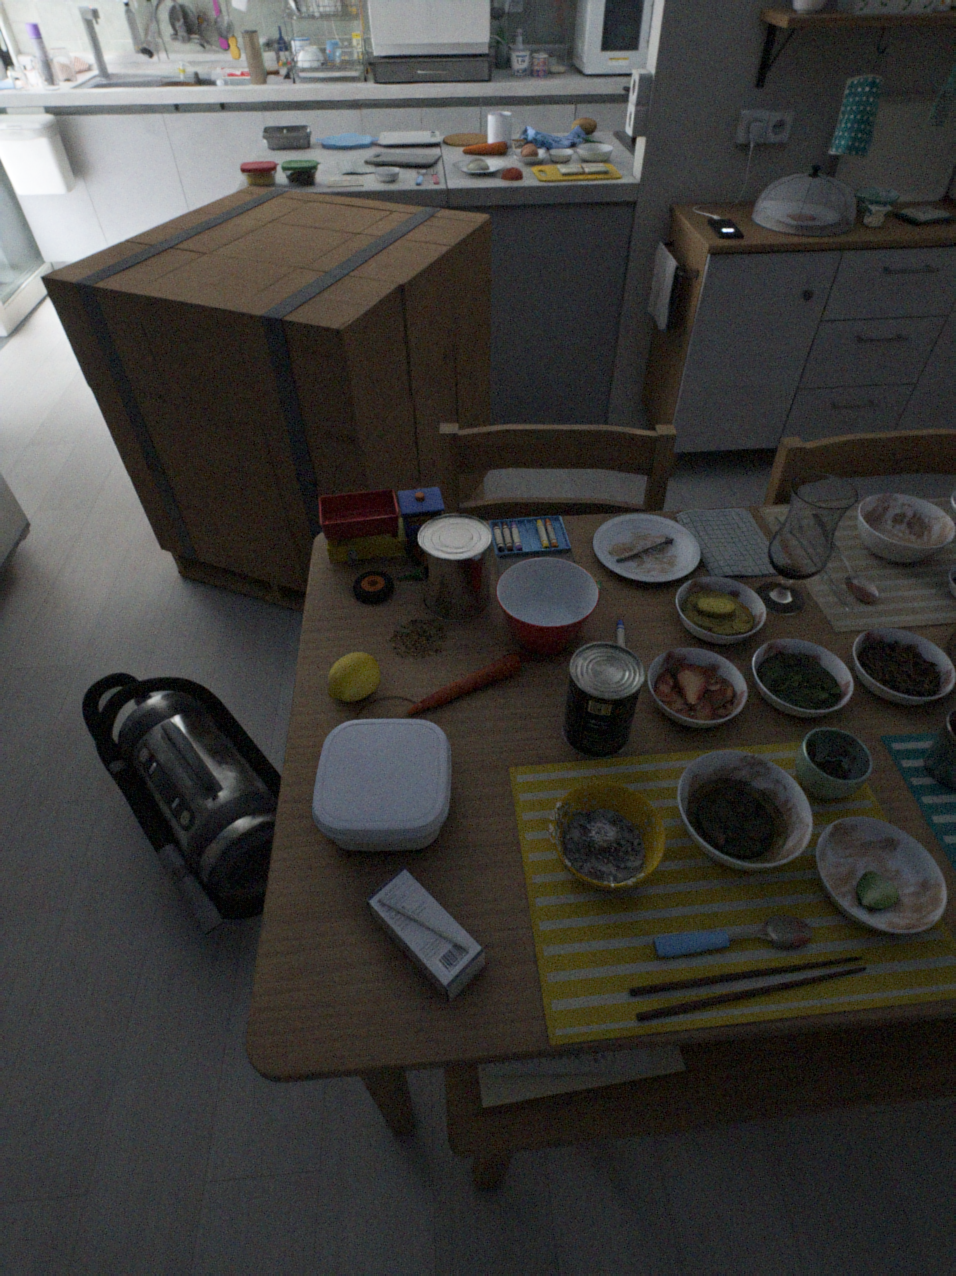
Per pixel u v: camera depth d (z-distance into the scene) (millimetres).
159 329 1528
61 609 2103
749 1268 1082
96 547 2306
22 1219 1126
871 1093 866
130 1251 1099
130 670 1934
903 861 746
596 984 673
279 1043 641
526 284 2382
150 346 1573
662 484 1260
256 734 1783
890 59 2000
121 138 3430
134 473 1913
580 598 988
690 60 1964
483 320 1989
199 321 1469
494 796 817
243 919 1458
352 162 2328
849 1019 653
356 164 2316
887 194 2117
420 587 1067
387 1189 1151
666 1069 880
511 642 987
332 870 755
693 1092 868
